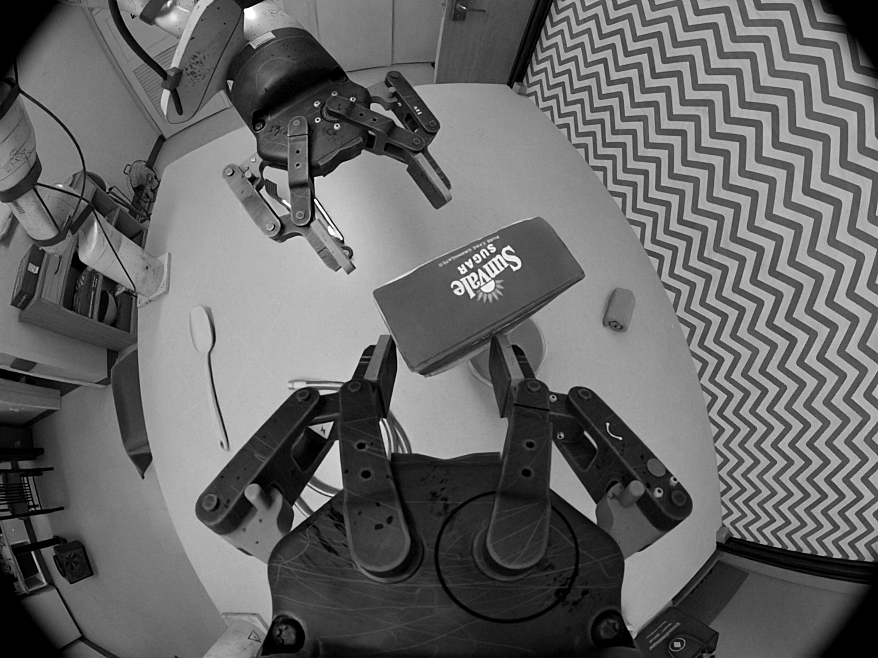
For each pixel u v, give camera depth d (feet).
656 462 0.189
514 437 0.219
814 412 0.638
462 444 1.386
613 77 1.411
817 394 0.627
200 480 1.090
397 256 1.634
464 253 0.367
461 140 2.021
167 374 1.220
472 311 0.347
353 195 1.726
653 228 1.801
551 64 1.878
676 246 1.643
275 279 1.496
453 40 3.075
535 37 1.765
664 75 1.021
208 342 1.314
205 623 2.008
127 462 2.744
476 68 3.755
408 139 0.479
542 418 0.258
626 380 1.612
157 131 4.433
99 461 2.487
